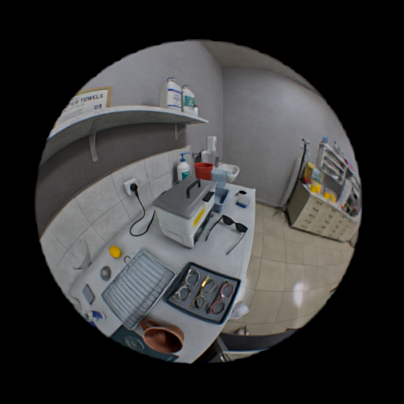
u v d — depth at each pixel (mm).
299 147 979
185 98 345
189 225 289
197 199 322
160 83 268
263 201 1939
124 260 298
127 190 394
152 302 185
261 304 529
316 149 730
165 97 264
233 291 224
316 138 608
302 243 1030
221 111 1235
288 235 1250
